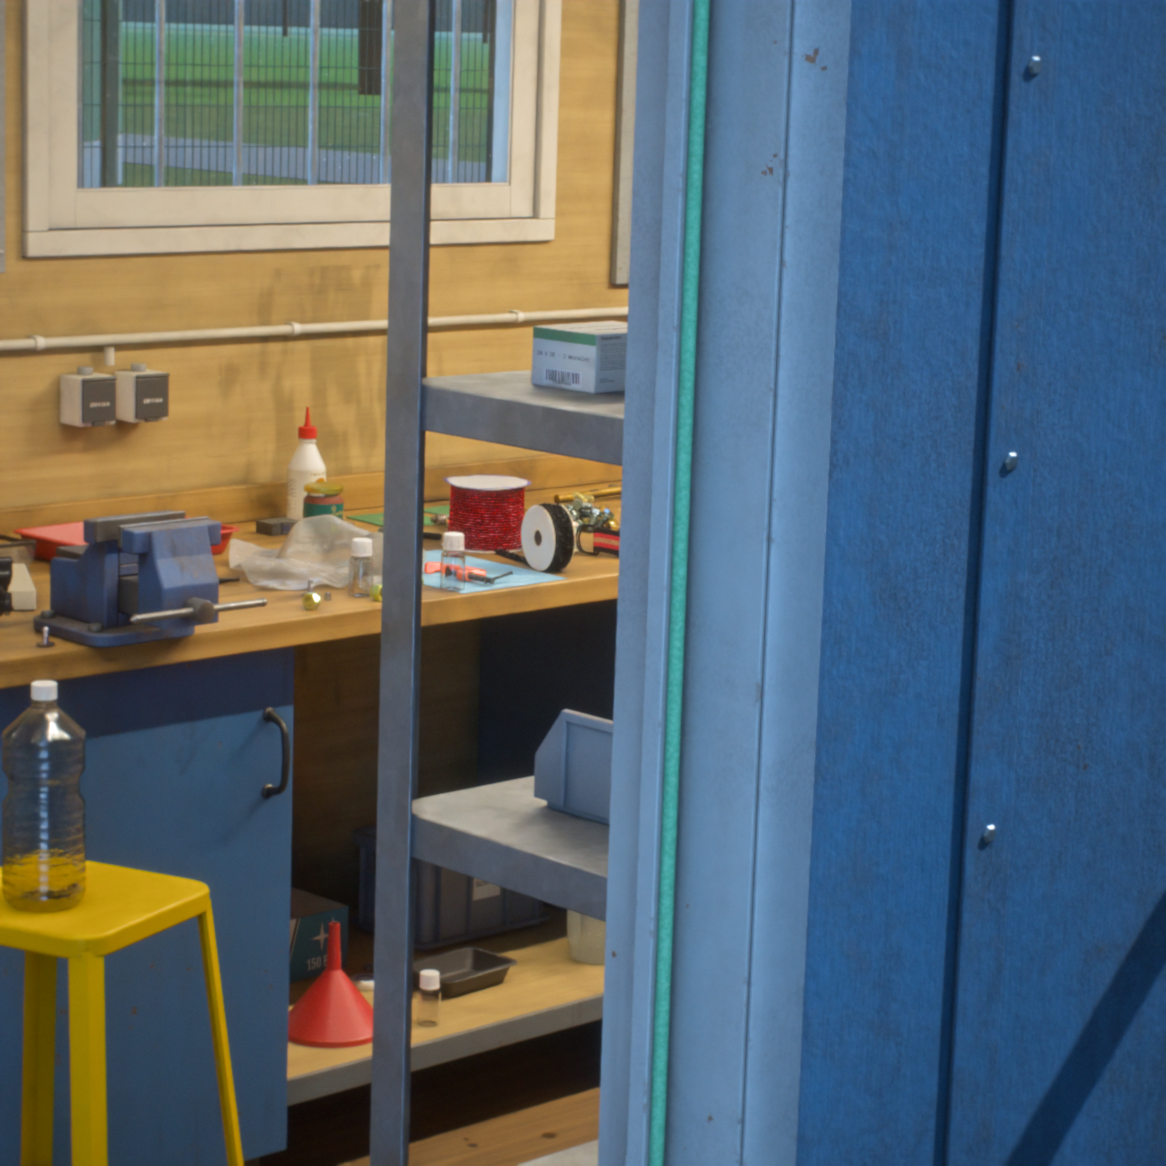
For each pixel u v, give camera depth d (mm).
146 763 4056
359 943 5001
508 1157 4562
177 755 4090
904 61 1523
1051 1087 1750
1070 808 1721
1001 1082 1715
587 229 5380
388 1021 2122
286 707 4210
